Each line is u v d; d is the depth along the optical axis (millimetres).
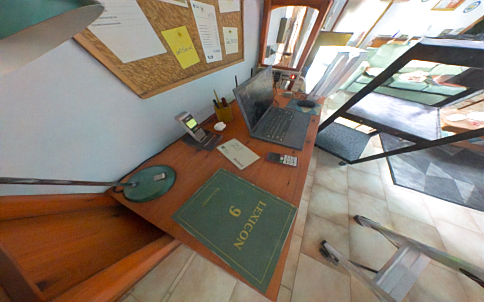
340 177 1049
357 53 1135
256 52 634
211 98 503
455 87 1616
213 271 642
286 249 231
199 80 400
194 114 463
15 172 183
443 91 1647
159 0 218
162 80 293
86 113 216
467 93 676
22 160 183
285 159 365
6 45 80
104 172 291
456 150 1305
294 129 463
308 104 583
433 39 552
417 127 627
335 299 587
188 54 315
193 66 347
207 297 582
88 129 229
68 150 220
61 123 197
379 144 1348
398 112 729
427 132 600
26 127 172
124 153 310
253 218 237
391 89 1881
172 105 360
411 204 906
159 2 220
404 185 1007
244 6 405
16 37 81
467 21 2362
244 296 586
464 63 364
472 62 355
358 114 702
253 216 239
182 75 331
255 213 243
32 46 87
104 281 127
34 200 191
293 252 702
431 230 794
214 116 534
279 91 745
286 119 507
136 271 161
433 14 2432
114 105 244
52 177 220
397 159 1198
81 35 167
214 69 419
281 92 736
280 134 439
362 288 613
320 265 667
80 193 257
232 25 394
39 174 205
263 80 378
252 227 226
